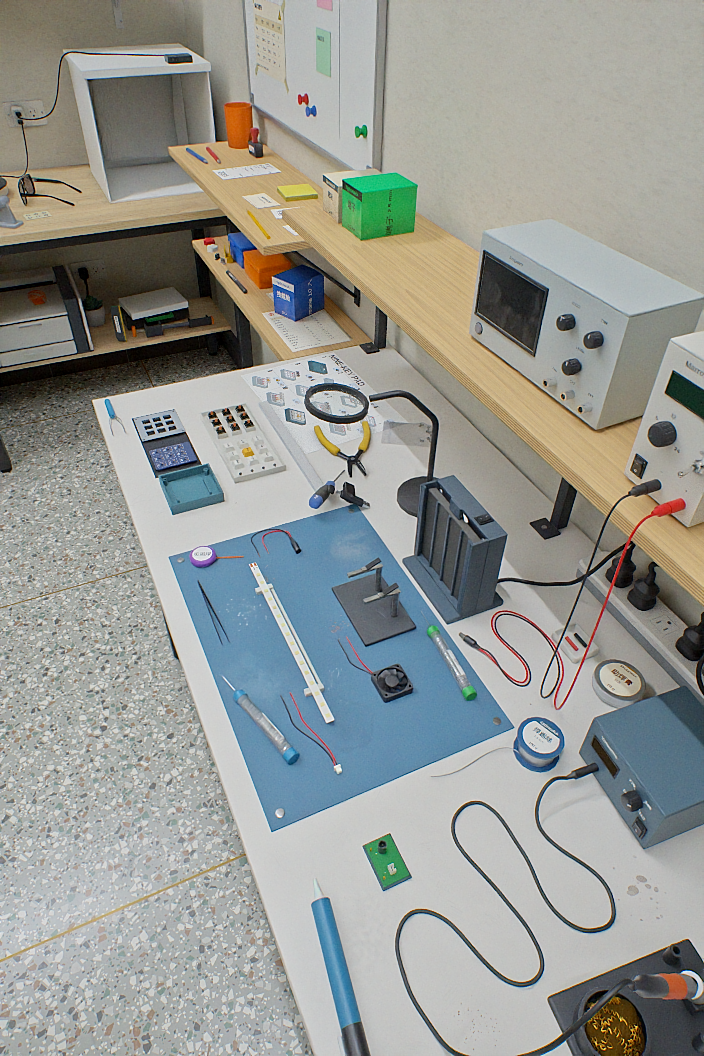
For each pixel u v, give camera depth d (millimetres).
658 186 798
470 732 816
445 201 1195
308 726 816
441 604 951
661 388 613
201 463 1189
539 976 631
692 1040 592
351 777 772
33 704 1692
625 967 634
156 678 1753
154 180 2255
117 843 1449
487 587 919
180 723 1659
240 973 1279
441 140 1158
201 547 1022
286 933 658
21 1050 1190
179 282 2793
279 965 1289
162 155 2344
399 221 1156
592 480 688
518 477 1177
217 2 1955
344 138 1446
